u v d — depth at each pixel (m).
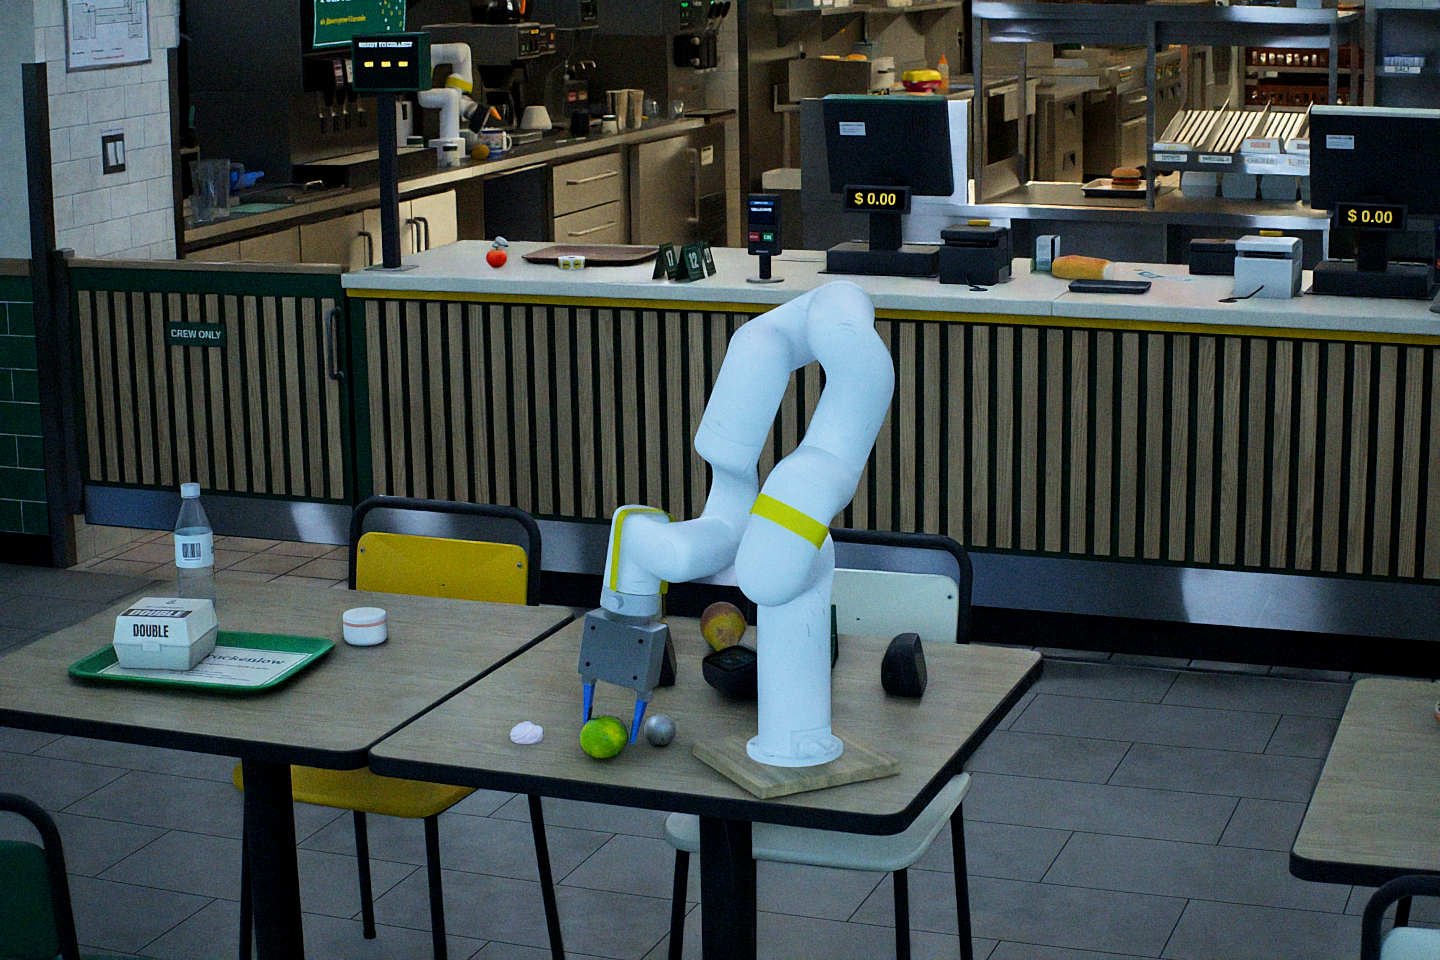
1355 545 6.033
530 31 10.701
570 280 6.590
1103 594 6.298
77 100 7.227
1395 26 8.382
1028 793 5.355
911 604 4.105
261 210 8.416
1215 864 4.922
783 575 3.092
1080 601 6.323
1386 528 5.997
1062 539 6.309
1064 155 15.565
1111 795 5.331
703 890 3.590
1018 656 3.736
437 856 4.035
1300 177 8.426
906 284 6.433
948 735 3.379
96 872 4.934
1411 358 5.889
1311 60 10.235
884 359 3.063
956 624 4.075
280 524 7.093
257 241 8.360
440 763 3.289
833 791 3.167
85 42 7.234
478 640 3.857
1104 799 5.308
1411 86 8.407
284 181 9.128
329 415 6.948
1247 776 5.429
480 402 6.774
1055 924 4.644
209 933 4.631
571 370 6.670
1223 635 6.262
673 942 3.910
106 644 3.849
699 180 12.377
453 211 9.722
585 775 3.238
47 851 2.898
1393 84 8.427
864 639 3.838
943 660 3.723
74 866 4.965
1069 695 6.030
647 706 3.523
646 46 12.166
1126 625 6.345
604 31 12.225
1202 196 8.450
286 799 3.835
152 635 3.684
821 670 3.209
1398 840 2.950
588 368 6.641
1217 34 7.981
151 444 7.179
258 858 3.841
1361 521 6.015
